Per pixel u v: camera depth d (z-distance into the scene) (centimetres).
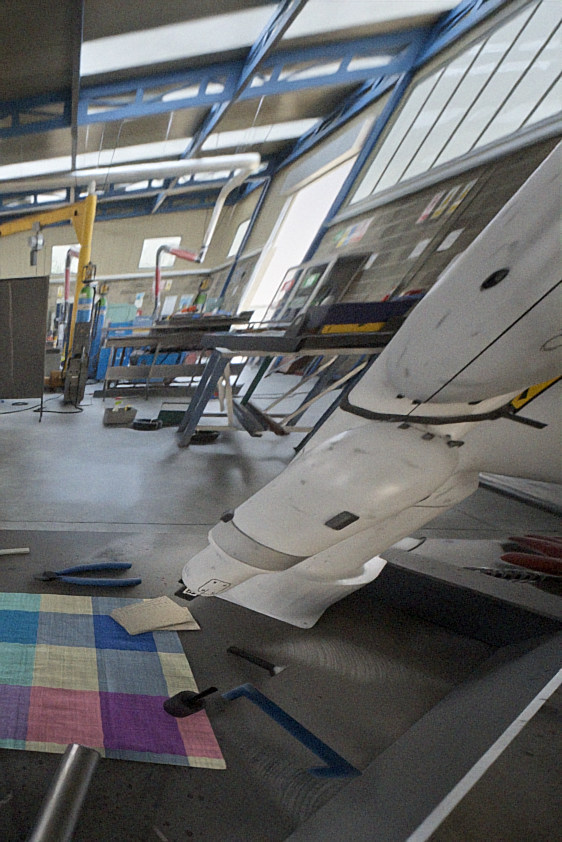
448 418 17.2
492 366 12.0
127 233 1189.4
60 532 55.6
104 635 36.4
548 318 10.7
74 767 23.0
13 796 24.2
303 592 33.7
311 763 25.3
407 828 16.7
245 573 24.1
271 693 30.1
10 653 34.7
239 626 36.9
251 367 816.9
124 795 24.0
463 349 12.1
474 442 20.9
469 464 22.2
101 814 23.1
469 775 18.0
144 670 32.5
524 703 21.6
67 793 21.6
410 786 19.7
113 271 1279.1
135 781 24.7
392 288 524.4
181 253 909.0
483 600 32.1
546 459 19.4
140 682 31.5
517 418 16.4
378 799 20.2
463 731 22.3
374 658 32.8
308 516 18.8
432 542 49.0
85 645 35.4
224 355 254.8
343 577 32.3
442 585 33.9
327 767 23.3
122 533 54.5
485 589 32.3
